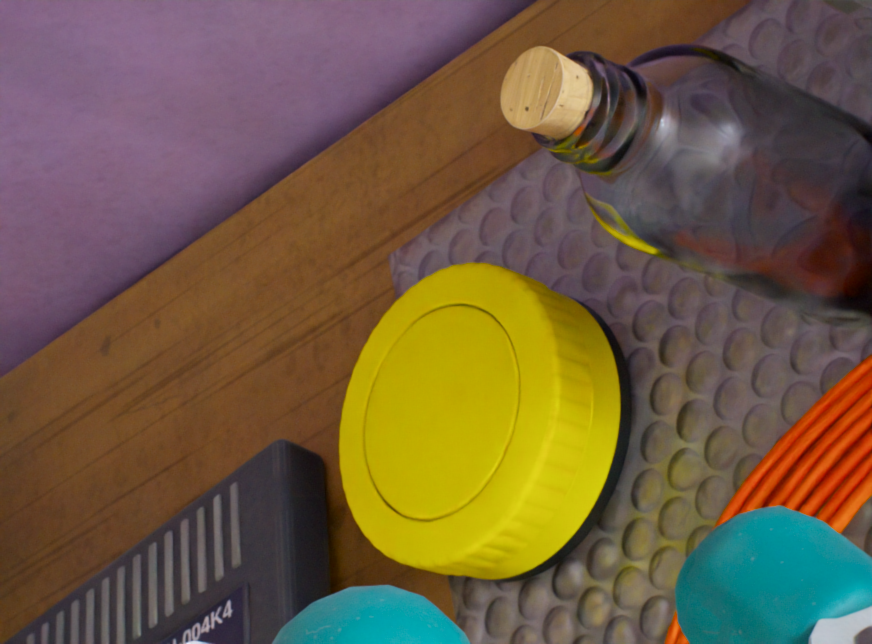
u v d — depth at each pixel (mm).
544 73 454
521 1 642
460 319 565
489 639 578
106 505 694
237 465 658
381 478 571
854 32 545
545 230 597
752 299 547
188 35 634
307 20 636
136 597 643
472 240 615
